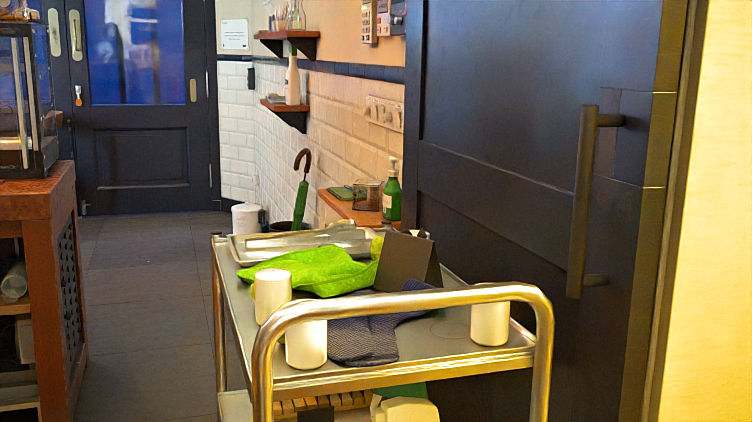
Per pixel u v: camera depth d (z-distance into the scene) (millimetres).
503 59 1210
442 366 878
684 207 872
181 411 2376
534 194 1112
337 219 2007
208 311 3285
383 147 2052
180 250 4264
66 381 2146
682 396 943
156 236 4570
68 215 2391
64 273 2288
